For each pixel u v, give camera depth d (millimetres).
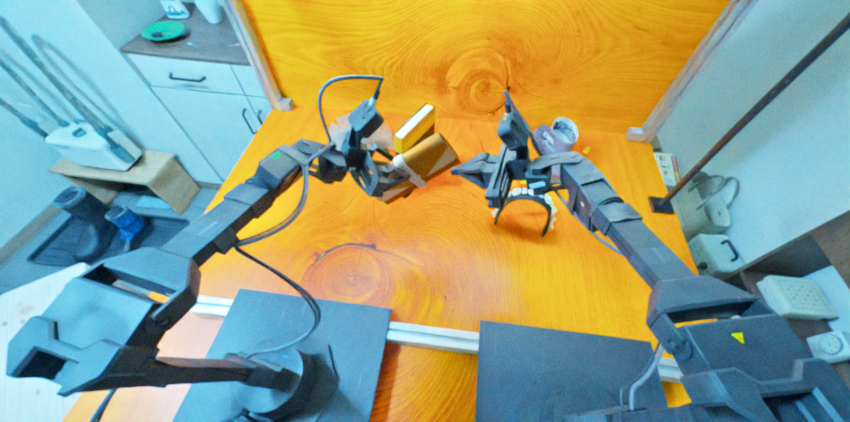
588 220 476
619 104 1092
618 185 1044
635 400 659
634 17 884
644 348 716
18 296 1214
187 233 375
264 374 521
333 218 967
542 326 789
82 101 1601
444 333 739
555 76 1042
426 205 995
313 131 1186
